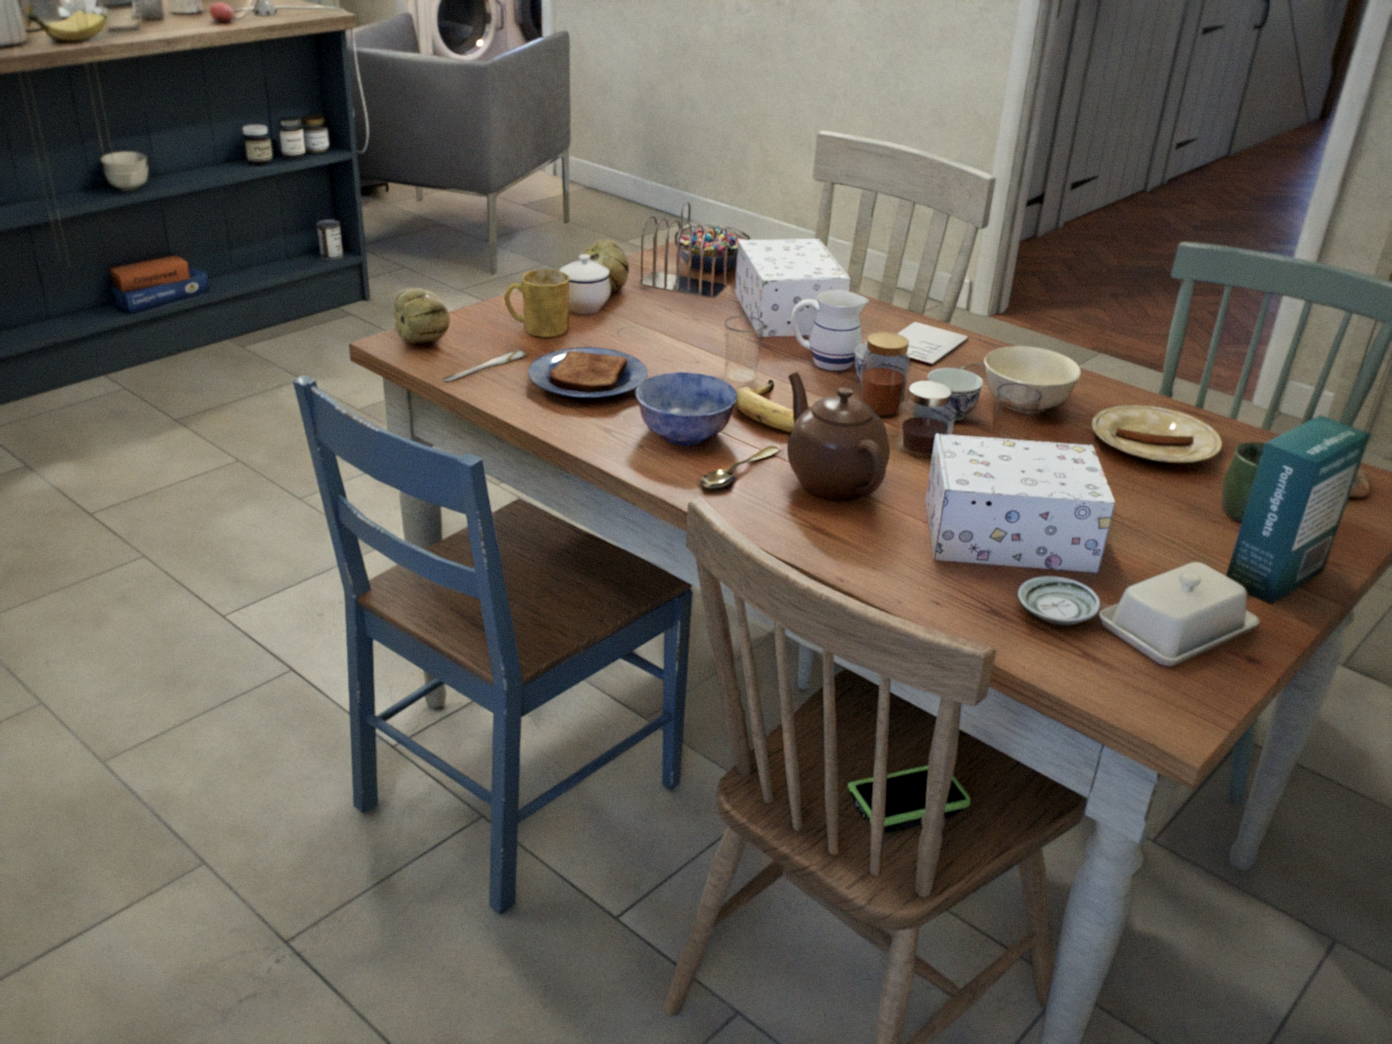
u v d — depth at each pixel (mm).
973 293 4483
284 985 1987
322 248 4233
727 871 1823
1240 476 1761
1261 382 3921
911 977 1645
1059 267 4958
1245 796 2443
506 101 4422
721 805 1724
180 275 3862
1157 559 1697
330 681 2625
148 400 3674
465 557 2209
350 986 1991
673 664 2239
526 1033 1931
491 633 1855
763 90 4801
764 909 2157
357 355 2183
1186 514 1803
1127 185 5736
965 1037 1957
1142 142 5684
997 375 2020
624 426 1964
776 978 2037
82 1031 1903
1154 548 1721
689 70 5005
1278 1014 2017
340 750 2449
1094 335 4382
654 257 2444
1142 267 4997
